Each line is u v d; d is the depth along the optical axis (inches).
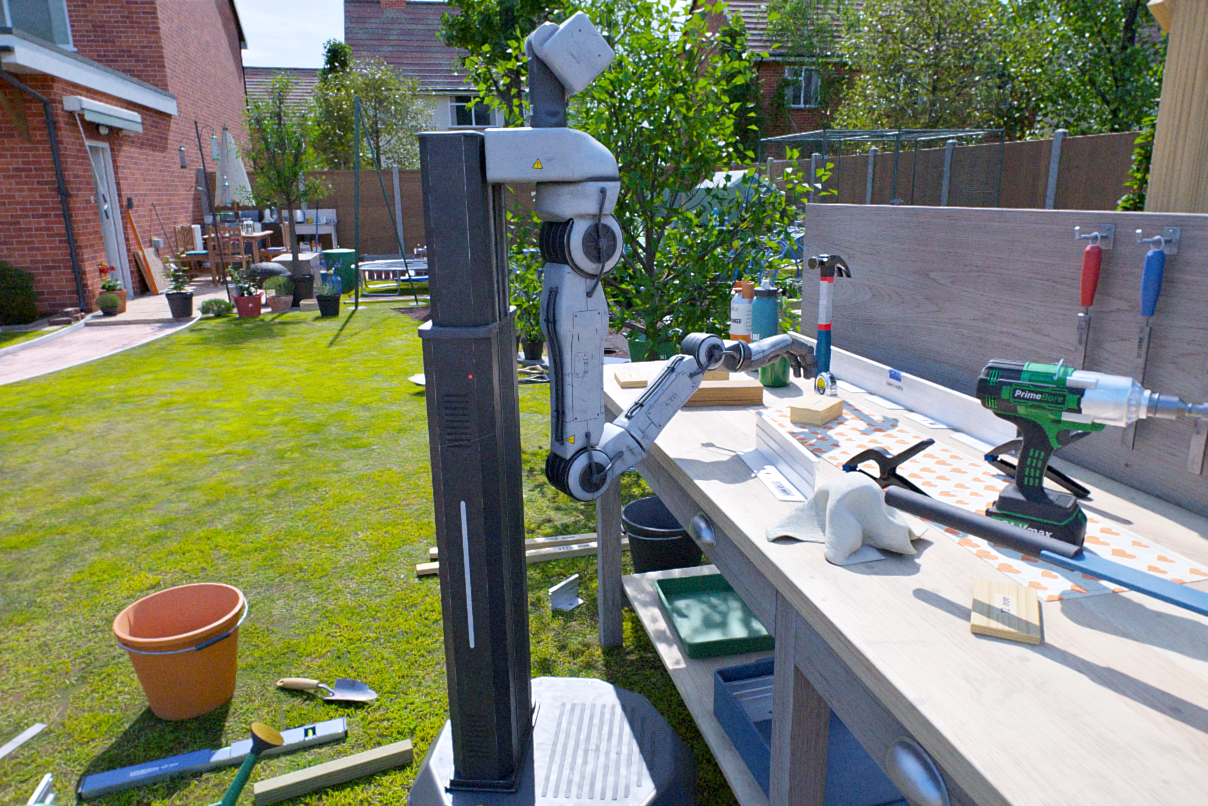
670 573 98.62
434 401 53.58
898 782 33.10
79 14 525.45
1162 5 49.85
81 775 77.86
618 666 94.09
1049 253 58.38
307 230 604.59
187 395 225.36
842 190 524.43
